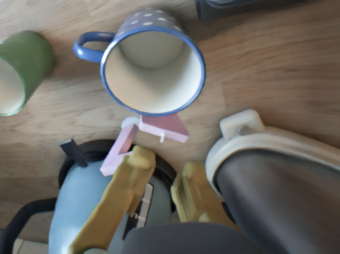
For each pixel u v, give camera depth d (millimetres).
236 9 199
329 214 193
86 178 303
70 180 322
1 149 439
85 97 326
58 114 356
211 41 242
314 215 193
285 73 225
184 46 238
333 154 224
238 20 223
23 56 248
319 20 204
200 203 125
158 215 258
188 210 127
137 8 256
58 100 345
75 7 279
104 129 337
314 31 207
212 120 275
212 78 256
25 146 411
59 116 357
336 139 240
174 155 313
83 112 338
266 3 188
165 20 189
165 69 254
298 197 200
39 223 510
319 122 237
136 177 144
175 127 219
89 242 100
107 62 203
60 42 305
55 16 293
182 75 217
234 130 248
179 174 153
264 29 216
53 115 360
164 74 246
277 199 201
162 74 248
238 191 219
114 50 236
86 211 261
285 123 245
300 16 205
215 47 242
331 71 217
